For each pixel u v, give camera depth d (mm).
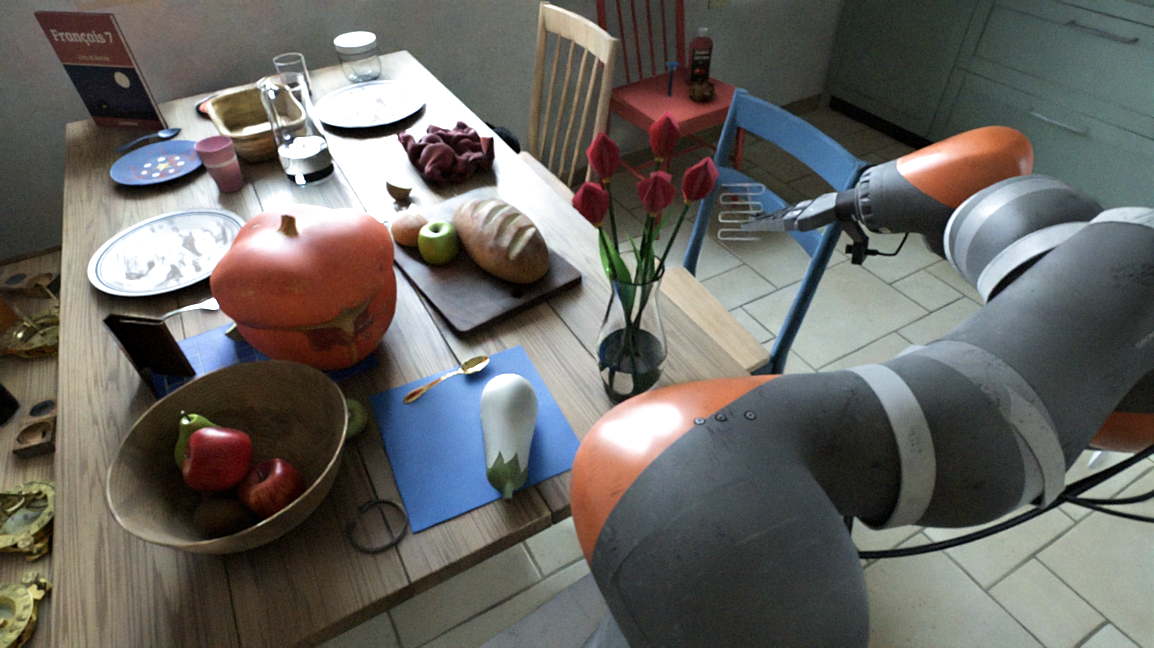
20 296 1596
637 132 2776
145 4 1708
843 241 2430
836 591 375
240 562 750
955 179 830
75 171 1446
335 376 957
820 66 3080
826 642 368
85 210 1325
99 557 760
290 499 739
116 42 1438
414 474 829
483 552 761
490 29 2198
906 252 2369
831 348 2025
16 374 1399
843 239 2439
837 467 464
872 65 2881
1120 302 457
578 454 485
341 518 788
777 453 428
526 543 1577
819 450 453
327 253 853
